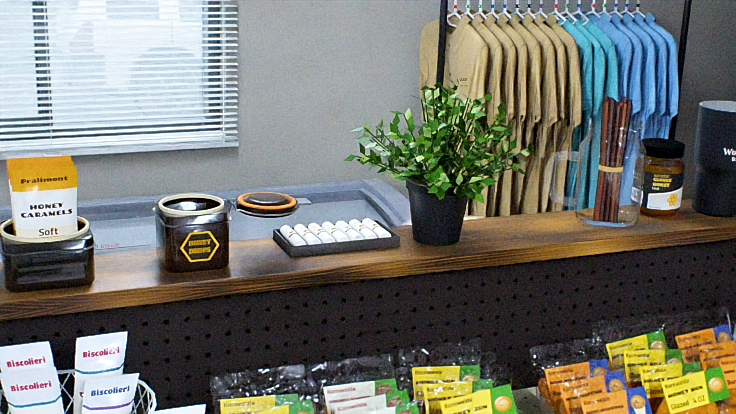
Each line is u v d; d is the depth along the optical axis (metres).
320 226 1.382
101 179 3.323
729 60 4.156
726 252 1.566
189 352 1.273
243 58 3.391
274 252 1.313
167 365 1.267
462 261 1.337
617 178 1.459
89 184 3.313
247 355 1.305
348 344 1.357
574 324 1.492
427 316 1.392
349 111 3.587
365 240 1.331
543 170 3.342
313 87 3.512
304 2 3.417
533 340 1.472
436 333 1.405
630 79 3.339
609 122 1.435
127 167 3.344
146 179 3.379
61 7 3.097
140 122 3.299
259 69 3.422
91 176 3.308
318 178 3.612
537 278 1.444
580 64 3.290
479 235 1.410
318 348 1.341
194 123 3.461
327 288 1.322
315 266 1.269
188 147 3.360
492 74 3.139
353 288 1.336
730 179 1.515
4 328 1.178
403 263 1.304
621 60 3.326
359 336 1.364
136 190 3.377
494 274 1.415
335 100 3.555
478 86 3.142
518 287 1.436
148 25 3.224
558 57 3.201
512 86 3.139
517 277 1.431
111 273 1.221
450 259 1.329
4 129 3.142
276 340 1.315
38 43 3.211
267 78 3.441
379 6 3.521
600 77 3.255
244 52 3.386
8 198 3.229
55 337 1.203
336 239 1.329
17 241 1.143
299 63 3.469
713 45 4.105
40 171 1.142
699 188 1.543
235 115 3.434
